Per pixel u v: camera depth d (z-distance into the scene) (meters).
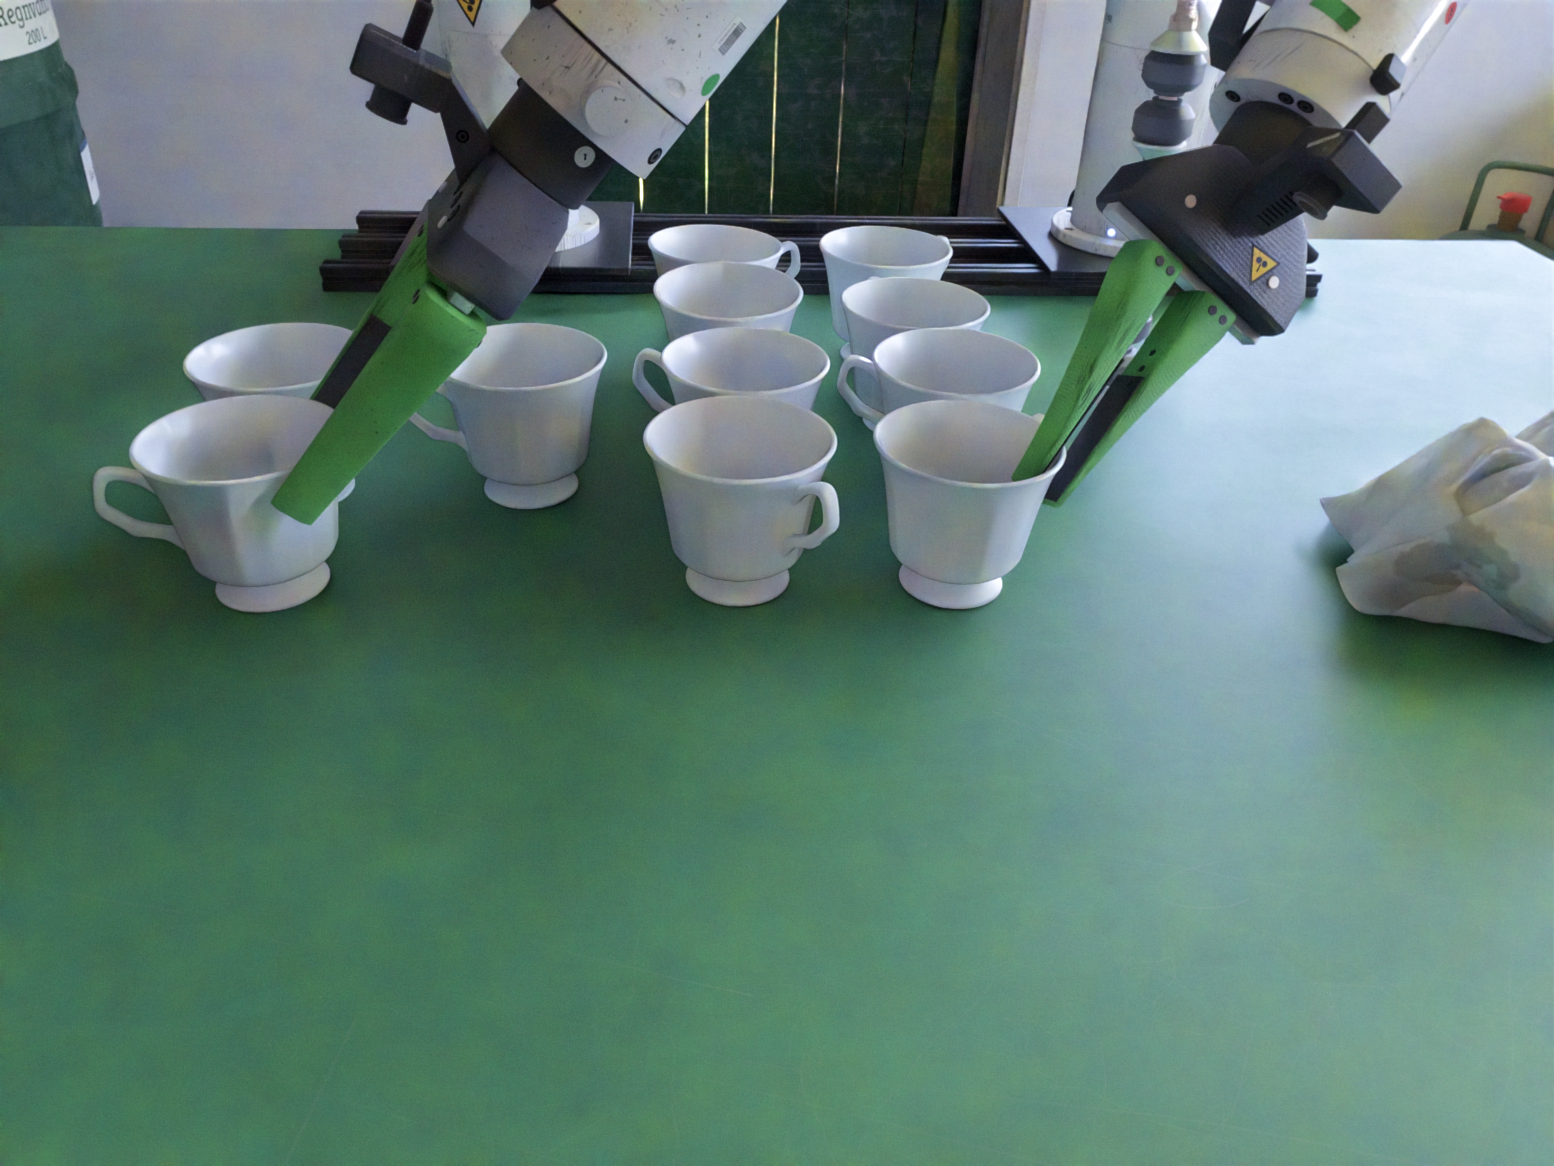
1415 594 0.583
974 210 2.297
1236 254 0.544
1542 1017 0.391
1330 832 0.459
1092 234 0.987
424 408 0.746
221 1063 0.359
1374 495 0.617
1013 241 1.017
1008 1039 0.376
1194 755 0.495
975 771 0.481
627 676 0.525
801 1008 0.383
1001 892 0.428
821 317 0.905
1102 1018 0.384
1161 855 0.446
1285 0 0.548
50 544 0.598
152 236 1.007
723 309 0.760
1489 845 0.457
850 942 0.406
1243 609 0.588
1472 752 0.503
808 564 0.608
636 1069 0.362
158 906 0.408
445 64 0.479
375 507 0.641
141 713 0.492
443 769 0.471
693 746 0.488
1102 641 0.561
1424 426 0.779
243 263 0.959
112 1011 0.373
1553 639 0.574
